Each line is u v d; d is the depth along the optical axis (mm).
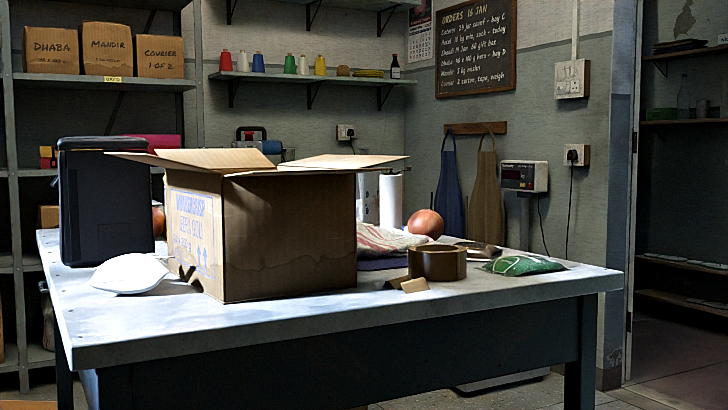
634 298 4258
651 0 4040
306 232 993
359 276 1132
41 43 2780
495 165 3252
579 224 2856
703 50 3571
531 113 3086
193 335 811
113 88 3157
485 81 3346
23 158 3126
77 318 865
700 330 3702
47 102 3154
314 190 994
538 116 3046
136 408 821
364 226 1393
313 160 1248
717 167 3713
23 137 3119
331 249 1017
